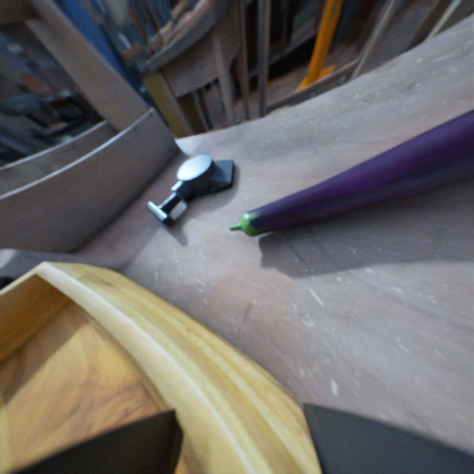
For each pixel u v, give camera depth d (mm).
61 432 109
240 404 62
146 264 180
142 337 79
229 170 212
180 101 1578
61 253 241
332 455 54
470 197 107
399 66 203
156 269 169
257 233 114
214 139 334
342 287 97
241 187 198
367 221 115
